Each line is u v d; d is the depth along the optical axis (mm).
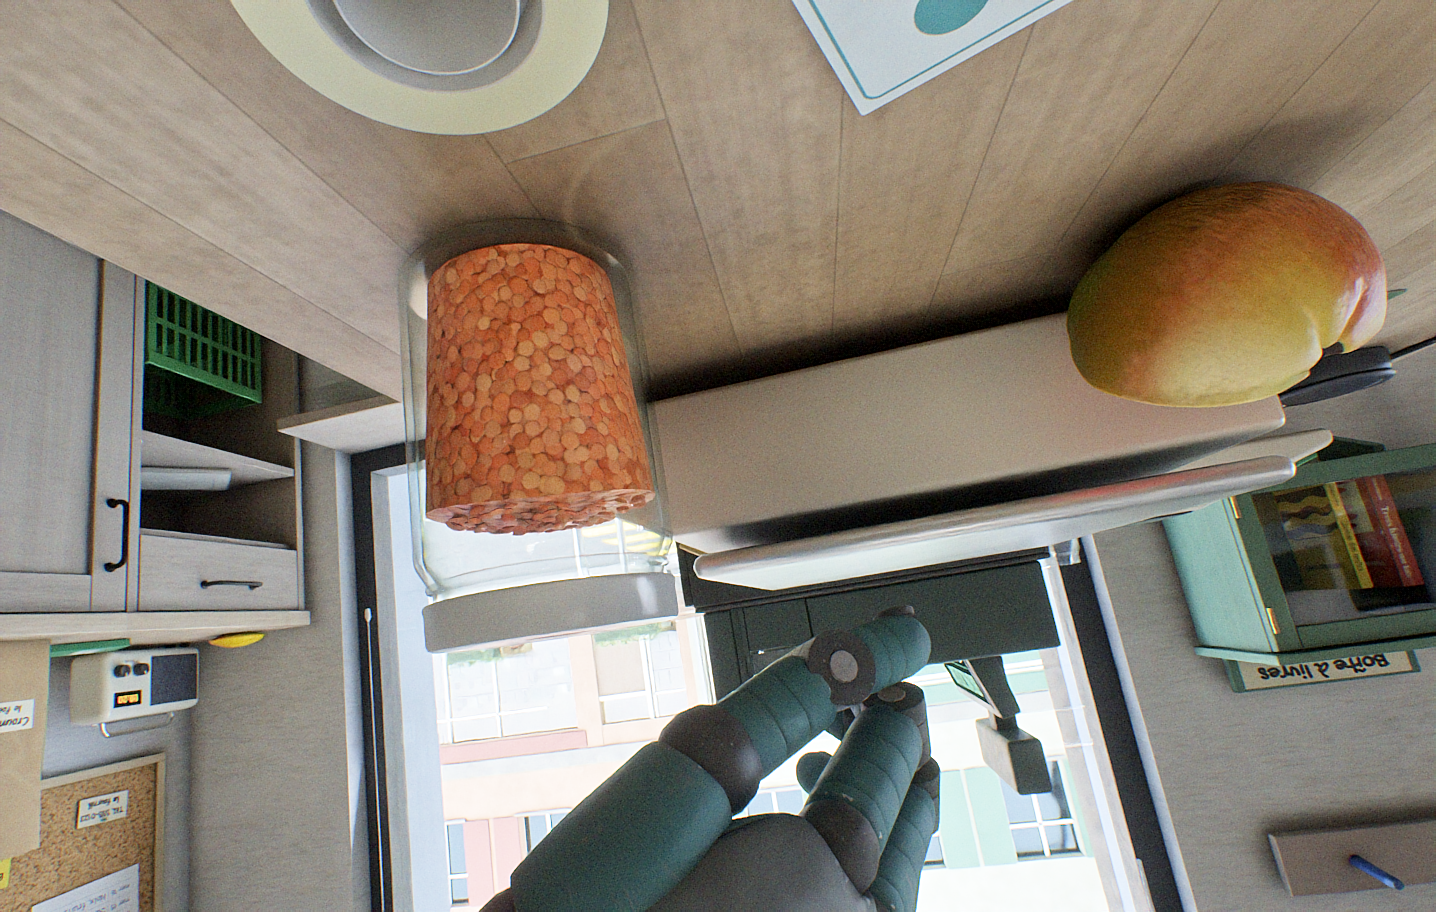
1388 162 224
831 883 113
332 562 1693
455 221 182
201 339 1558
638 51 137
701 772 122
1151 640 1302
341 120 143
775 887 109
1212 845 1224
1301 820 1204
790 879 111
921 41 144
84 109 131
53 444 1154
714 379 333
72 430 1189
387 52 108
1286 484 1087
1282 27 157
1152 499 253
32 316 1159
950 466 276
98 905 1406
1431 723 1192
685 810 116
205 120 138
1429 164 229
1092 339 225
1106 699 1352
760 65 145
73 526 1161
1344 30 161
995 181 201
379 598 1727
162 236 170
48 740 1385
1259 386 196
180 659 1561
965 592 726
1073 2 141
